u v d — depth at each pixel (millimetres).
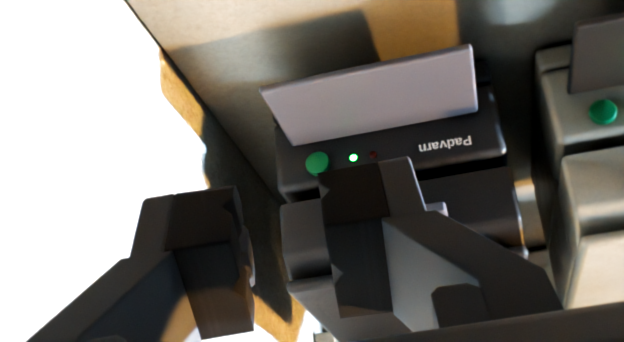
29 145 289
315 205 463
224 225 110
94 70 356
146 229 112
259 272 569
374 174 115
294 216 463
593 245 417
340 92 425
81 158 328
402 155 460
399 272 107
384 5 424
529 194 688
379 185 112
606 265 449
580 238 430
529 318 75
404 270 106
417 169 457
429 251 97
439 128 461
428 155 455
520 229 432
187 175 454
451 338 73
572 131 439
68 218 308
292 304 652
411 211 106
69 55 334
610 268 455
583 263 443
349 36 448
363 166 117
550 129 457
